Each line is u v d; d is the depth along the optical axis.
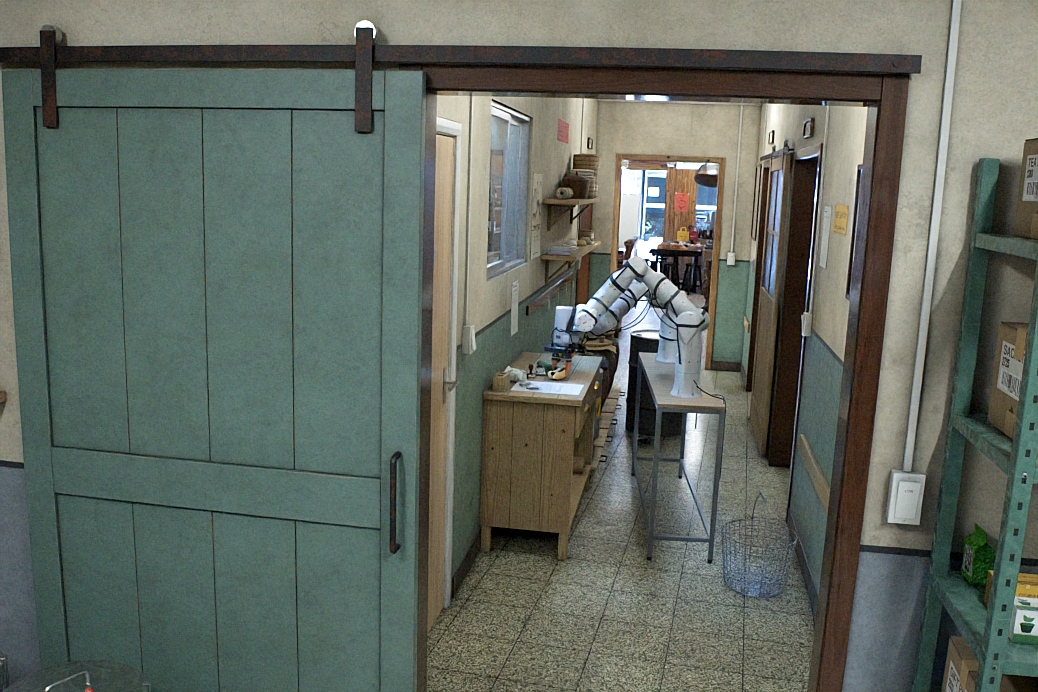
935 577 2.070
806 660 3.626
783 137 6.726
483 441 4.500
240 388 2.311
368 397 2.256
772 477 5.964
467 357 4.068
